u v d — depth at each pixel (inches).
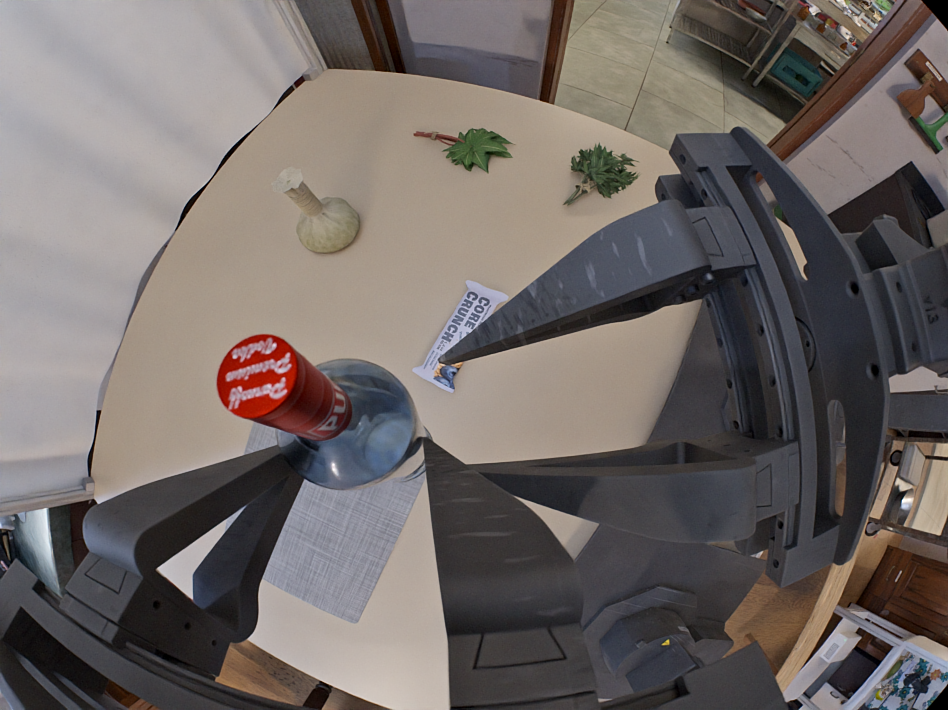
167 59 10.32
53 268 12.08
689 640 10.29
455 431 17.36
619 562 14.36
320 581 16.71
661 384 16.76
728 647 10.58
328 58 38.00
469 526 2.09
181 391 19.01
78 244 13.49
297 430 2.17
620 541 14.54
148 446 18.81
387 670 15.53
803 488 2.07
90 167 11.09
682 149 2.86
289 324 18.83
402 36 37.74
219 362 18.97
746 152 2.51
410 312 18.31
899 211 14.05
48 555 15.96
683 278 2.65
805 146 23.47
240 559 2.67
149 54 8.88
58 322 13.57
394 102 20.62
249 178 20.77
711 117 49.48
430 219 18.94
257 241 19.83
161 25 7.52
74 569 19.66
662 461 3.56
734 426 3.40
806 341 2.55
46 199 9.08
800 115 22.12
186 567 17.44
